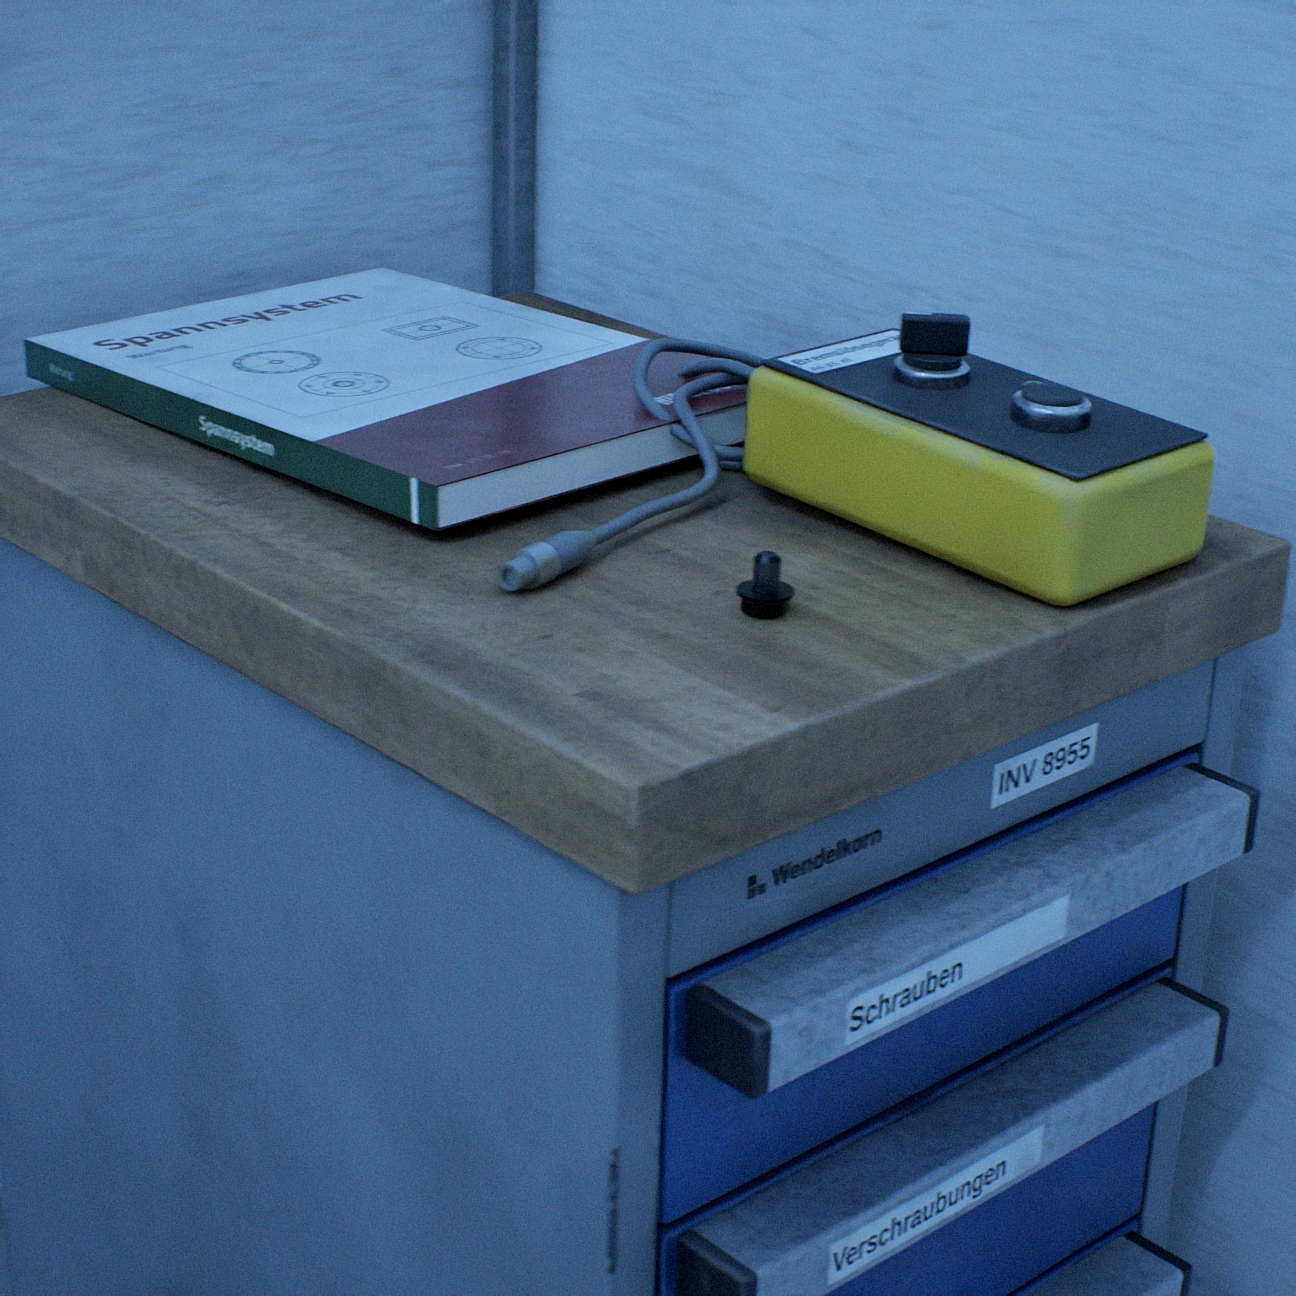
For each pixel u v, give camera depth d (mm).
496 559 925
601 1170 826
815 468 961
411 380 1060
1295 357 992
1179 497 913
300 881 930
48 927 1115
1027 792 916
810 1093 883
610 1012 799
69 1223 1182
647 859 764
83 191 1162
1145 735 960
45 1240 1211
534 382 1058
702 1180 855
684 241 1249
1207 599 938
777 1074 808
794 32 1156
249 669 910
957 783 885
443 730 823
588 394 1042
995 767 897
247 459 1012
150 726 991
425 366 1081
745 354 1090
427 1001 883
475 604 883
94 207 1168
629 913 785
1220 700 991
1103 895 911
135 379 1060
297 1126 981
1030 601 900
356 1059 932
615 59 1254
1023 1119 927
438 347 1111
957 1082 947
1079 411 912
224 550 927
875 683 827
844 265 1169
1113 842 922
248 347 1109
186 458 1024
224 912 983
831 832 843
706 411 1019
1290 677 1033
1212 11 981
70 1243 1188
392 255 1298
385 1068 917
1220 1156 1128
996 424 918
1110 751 947
